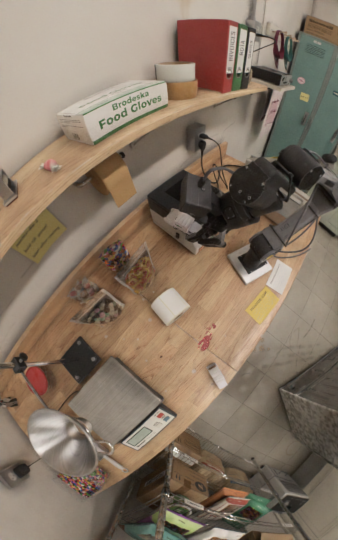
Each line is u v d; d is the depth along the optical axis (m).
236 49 0.224
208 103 0.329
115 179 0.372
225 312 0.612
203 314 0.613
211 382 0.531
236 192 0.237
